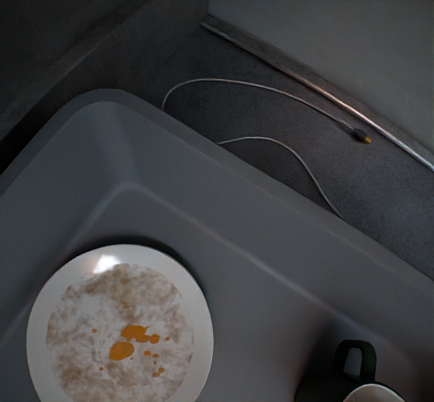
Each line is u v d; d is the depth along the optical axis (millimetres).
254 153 413
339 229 242
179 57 456
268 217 273
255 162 409
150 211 368
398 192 417
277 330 337
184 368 298
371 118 442
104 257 322
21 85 267
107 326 306
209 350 299
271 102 444
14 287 288
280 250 311
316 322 344
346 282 289
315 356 331
